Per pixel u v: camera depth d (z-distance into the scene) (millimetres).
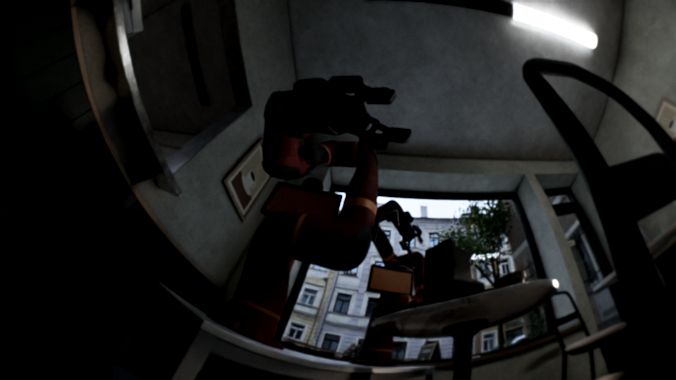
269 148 472
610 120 1013
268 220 547
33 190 199
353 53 2082
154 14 2410
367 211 564
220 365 629
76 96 393
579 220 1138
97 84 487
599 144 1237
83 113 436
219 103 2865
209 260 1110
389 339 588
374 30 1914
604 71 964
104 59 499
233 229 1394
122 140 627
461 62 1799
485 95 1859
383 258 1092
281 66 2014
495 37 1549
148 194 751
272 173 472
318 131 386
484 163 2127
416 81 2038
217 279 1150
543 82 143
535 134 1803
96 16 407
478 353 640
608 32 723
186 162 1000
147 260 657
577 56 1147
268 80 1809
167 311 227
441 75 1928
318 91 409
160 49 2704
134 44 2824
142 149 691
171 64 2782
